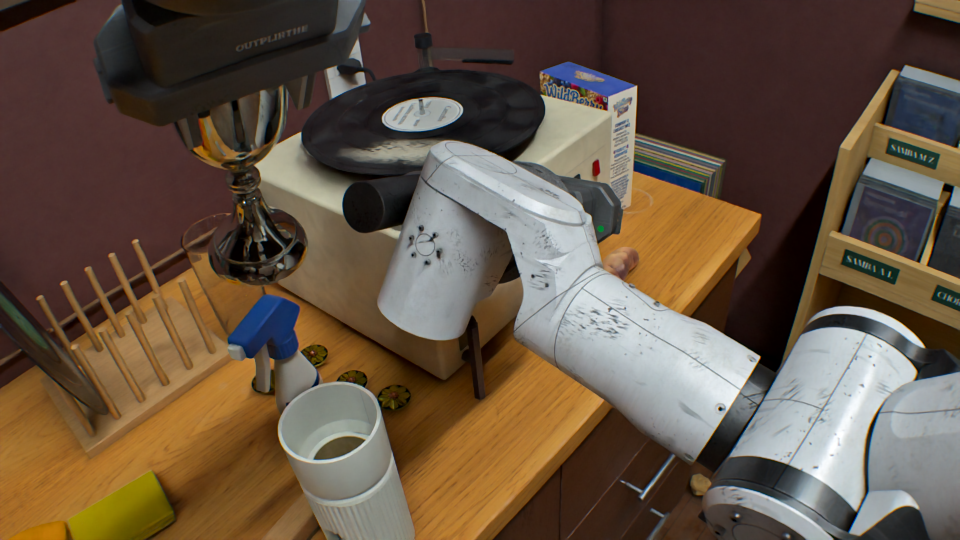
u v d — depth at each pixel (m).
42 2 0.665
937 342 1.374
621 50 1.605
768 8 1.293
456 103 0.807
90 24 0.723
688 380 0.327
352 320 0.799
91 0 0.711
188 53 0.236
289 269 0.445
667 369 0.333
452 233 0.398
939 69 1.103
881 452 0.250
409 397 0.722
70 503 0.634
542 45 1.448
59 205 0.778
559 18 1.459
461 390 0.737
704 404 0.322
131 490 0.622
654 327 0.347
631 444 0.933
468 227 0.397
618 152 0.930
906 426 0.245
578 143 0.781
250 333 0.557
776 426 0.284
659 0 1.460
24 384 0.788
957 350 1.343
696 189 1.364
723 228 0.945
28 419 0.737
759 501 0.259
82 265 0.833
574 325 0.359
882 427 0.256
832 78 1.276
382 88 0.870
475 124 0.753
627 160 0.951
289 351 0.607
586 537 0.946
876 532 0.232
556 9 1.438
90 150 0.786
